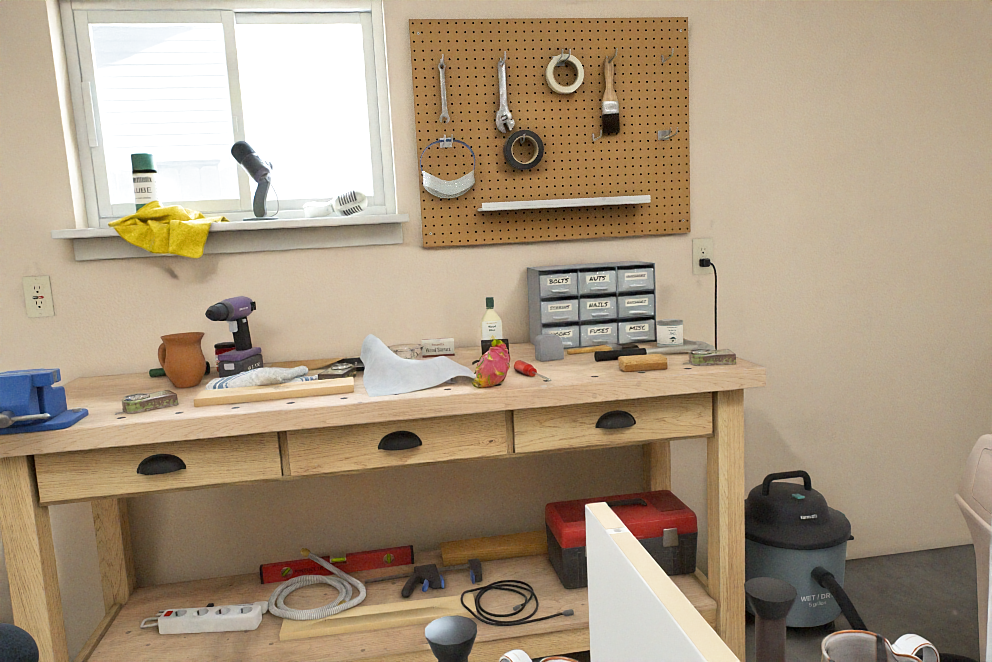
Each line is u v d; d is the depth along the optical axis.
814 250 2.432
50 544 1.645
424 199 2.175
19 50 1.971
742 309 2.416
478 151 2.183
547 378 1.695
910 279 2.504
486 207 2.111
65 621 2.184
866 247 2.461
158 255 2.083
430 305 2.243
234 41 2.136
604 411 1.778
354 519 2.290
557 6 2.190
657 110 2.257
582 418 1.771
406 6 2.119
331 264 2.178
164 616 1.897
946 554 2.612
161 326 2.121
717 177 2.343
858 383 2.523
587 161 2.242
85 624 2.194
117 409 1.674
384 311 2.222
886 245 2.473
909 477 2.605
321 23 2.193
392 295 2.219
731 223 2.371
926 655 0.709
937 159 2.463
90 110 2.077
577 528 1.985
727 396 1.815
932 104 2.434
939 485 2.630
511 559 2.202
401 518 2.315
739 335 2.426
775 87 2.336
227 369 1.940
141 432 1.551
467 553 2.185
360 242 2.172
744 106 2.327
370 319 2.218
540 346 1.968
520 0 2.170
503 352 1.710
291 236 2.137
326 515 2.273
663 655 0.394
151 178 2.033
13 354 2.065
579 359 1.984
